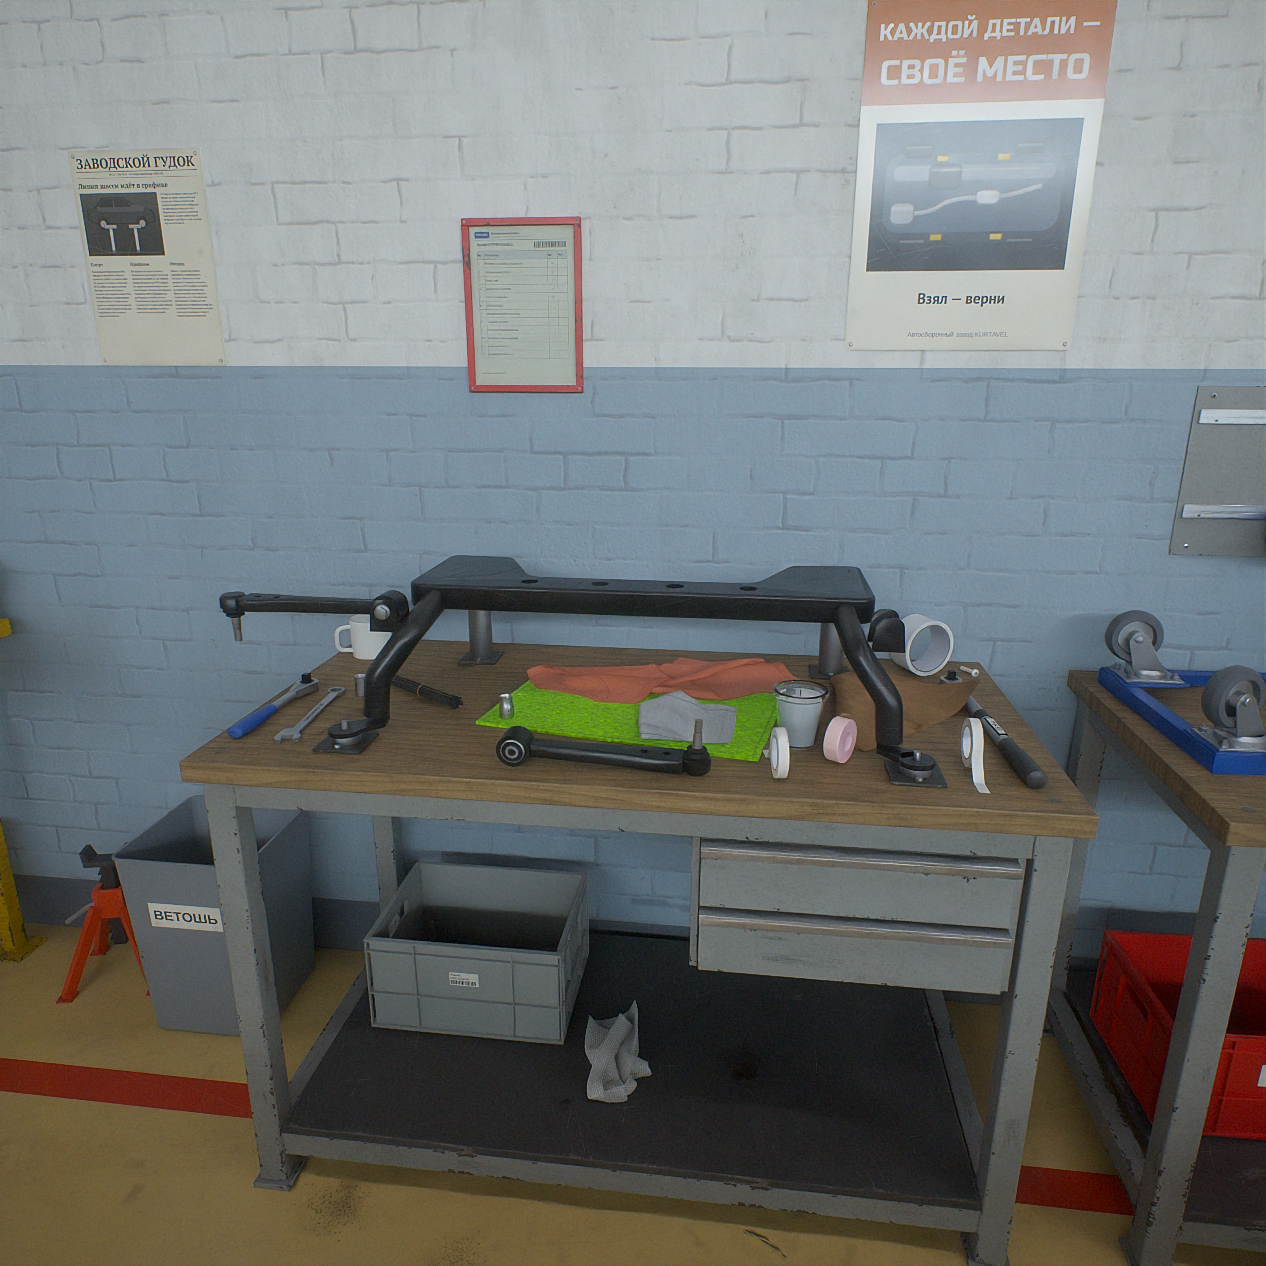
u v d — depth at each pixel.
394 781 1.349
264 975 1.536
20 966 2.247
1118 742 1.658
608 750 1.357
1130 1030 1.705
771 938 1.368
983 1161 1.467
